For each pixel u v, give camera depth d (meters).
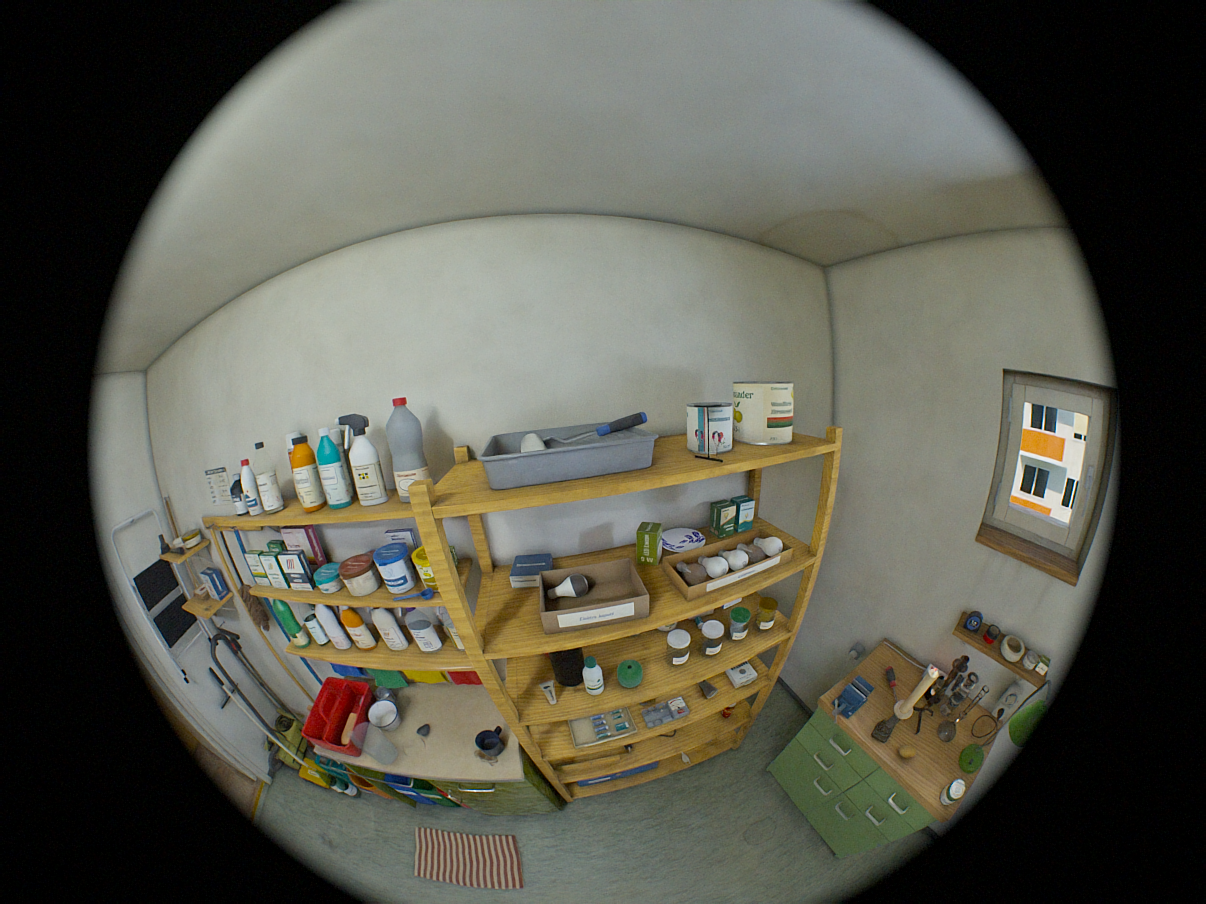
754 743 1.001
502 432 0.776
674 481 0.521
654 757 0.812
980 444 0.436
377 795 0.514
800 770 0.584
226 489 0.505
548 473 0.512
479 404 0.746
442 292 0.661
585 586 0.675
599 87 0.250
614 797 0.814
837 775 0.404
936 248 0.426
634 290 0.790
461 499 0.458
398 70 0.111
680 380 0.876
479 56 0.143
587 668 0.656
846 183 0.386
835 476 0.657
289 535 0.562
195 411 0.398
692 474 0.528
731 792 0.731
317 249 0.474
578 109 0.303
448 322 0.683
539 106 0.284
